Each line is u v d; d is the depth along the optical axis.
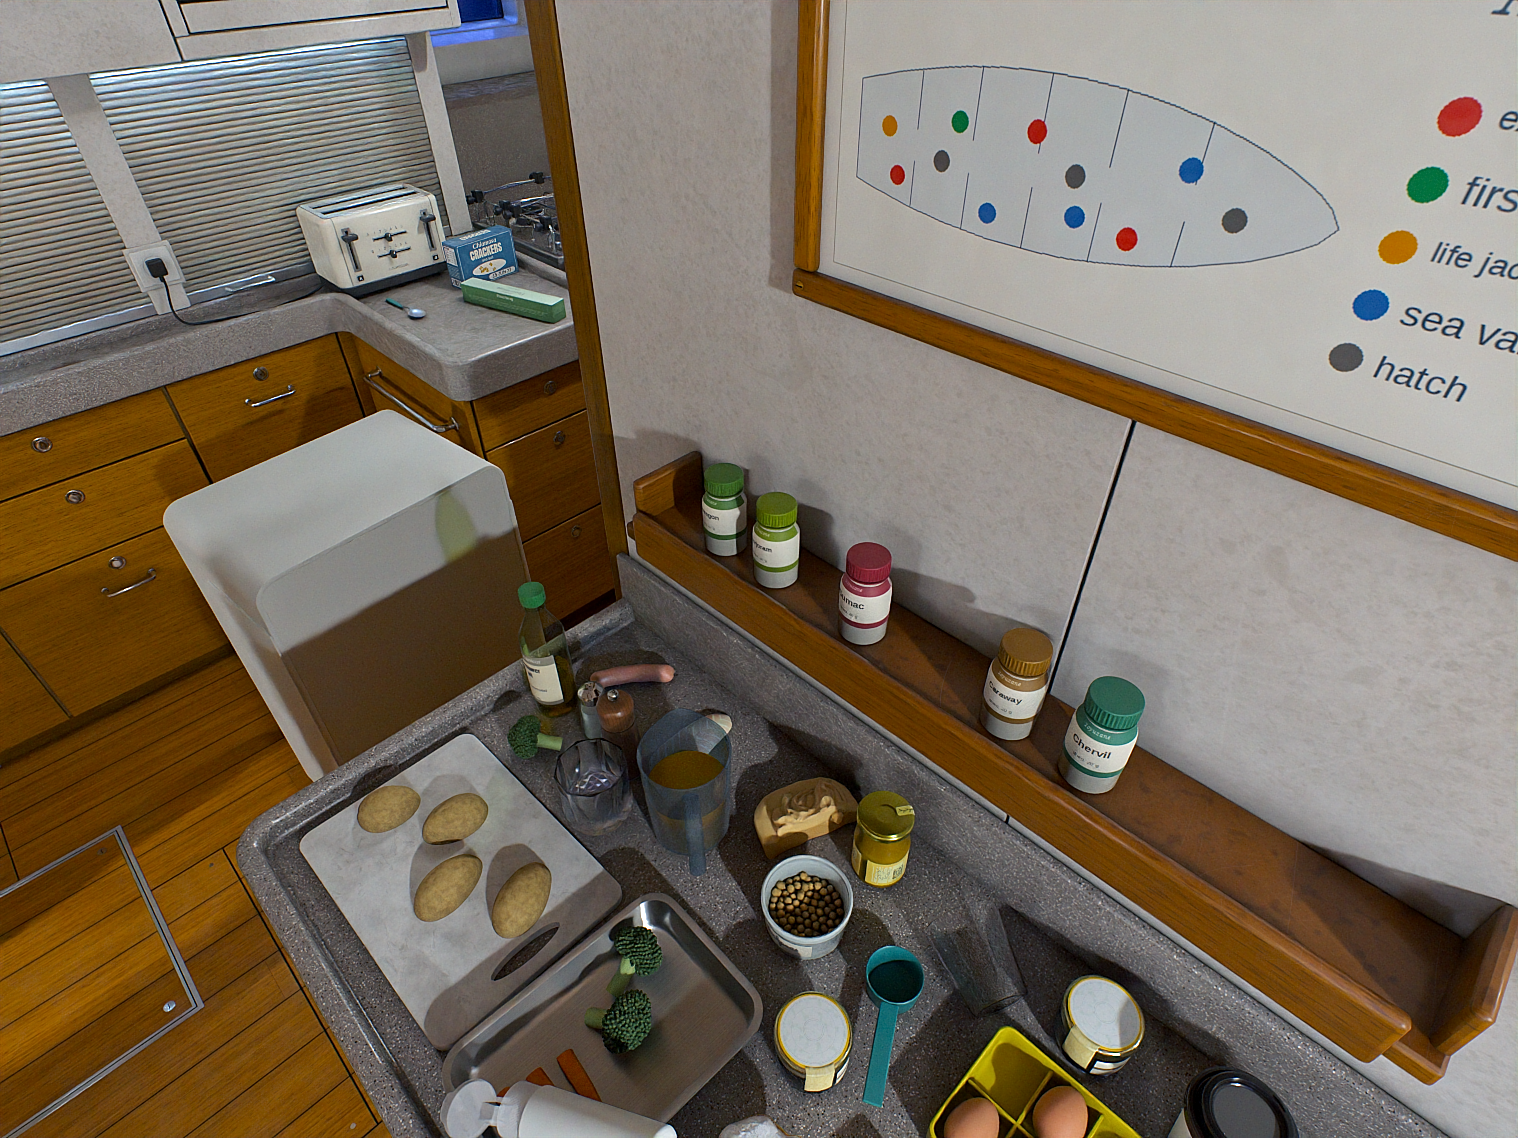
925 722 0.691
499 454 2.084
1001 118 0.531
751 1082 0.784
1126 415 0.553
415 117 2.327
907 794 0.955
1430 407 0.440
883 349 0.699
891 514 0.784
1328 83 0.409
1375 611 0.514
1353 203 0.423
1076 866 0.826
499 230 2.303
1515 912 0.530
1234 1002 0.734
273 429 2.263
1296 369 0.477
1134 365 0.543
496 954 0.868
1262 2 0.412
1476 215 0.392
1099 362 0.560
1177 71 0.451
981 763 0.663
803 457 0.837
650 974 0.849
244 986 1.758
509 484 2.148
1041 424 0.623
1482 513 0.437
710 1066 0.753
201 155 2.025
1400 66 0.387
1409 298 0.425
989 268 0.586
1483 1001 0.489
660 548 0.882
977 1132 0.711
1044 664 0.649
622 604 1.254
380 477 1.656
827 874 0.904
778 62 0.642
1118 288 0.528
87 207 1.918
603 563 2.532
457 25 2.112
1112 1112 0.732
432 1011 0.824
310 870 0.955
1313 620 0.544
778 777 1.048
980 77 0.529
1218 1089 0.682
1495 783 0.510
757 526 0.822
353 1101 1.591
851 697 0.753
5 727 2.124
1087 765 0.640
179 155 1.994
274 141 2.120
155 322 2.101
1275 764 0.614
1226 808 0.649
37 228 1.873
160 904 1.900
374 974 0.864
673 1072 0.787
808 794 0.982
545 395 2.102
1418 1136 0.656
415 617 1.700
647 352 0.949
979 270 0.592
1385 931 0.573
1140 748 0.694
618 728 0.983
